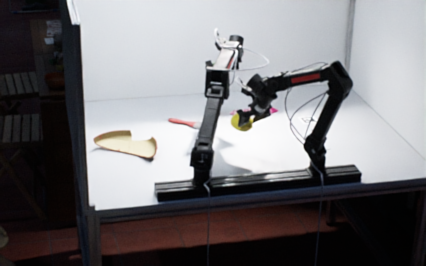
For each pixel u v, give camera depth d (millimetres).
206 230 4131
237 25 3670
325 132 2861
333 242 4046
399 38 3312
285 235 4100
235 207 2896
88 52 3560
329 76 2750
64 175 3992
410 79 3242
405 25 3249
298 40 3771
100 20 3513
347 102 3701
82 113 2608
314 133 2881
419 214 3139
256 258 3901
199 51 3680
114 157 3134
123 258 3878
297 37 3763
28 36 7043
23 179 4599
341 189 2959
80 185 2760
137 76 3660
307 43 3788
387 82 3461
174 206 2825
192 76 3722
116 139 3234
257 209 4339
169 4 3556
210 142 2829
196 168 2826
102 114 3519
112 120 3461
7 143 3995
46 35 4689
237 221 4222
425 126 3144
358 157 3174
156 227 4149
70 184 4021
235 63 3051
